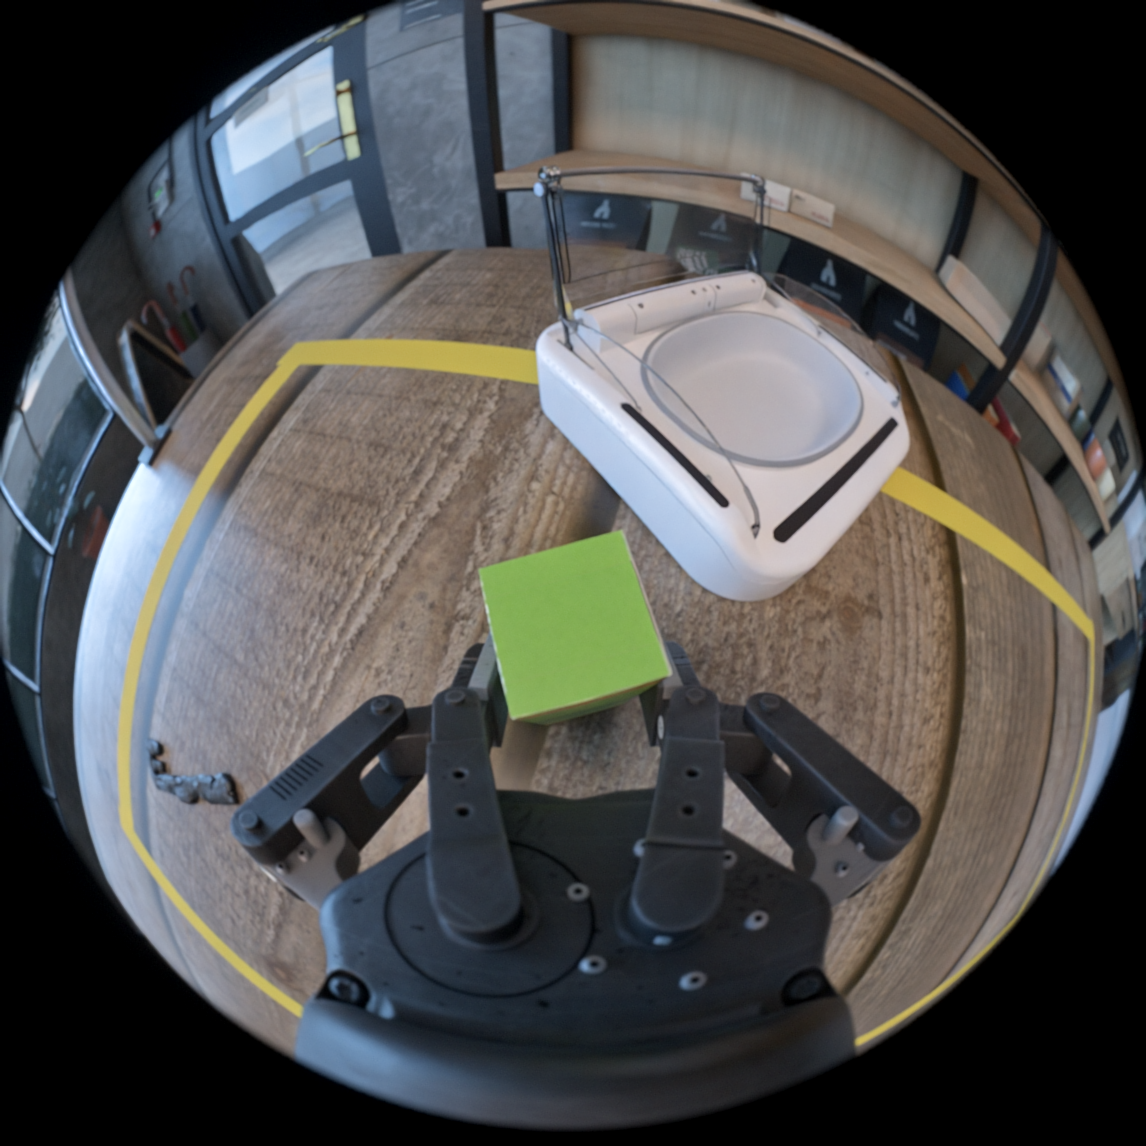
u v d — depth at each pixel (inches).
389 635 7.83
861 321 19.23
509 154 19.17
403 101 12.38
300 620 7.93
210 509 9.44
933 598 7.87
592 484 9.33
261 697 7.06
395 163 19.63
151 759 5.31
